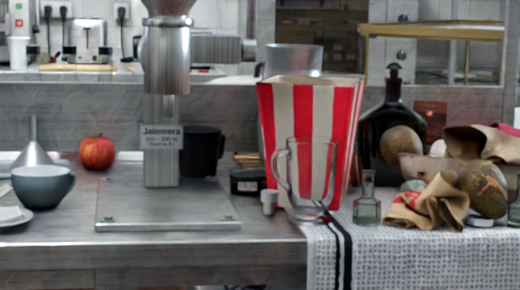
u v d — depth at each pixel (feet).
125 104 6.531
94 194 5.543
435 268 4.754
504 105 6.926
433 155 5.744
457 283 4.784
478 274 4.792
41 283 4.708
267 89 5.136
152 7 4.772
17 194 5.121
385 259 4.710
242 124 6.669
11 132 6.450
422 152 5.711
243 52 5.565
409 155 5.447
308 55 5.954
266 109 5.166
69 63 13.145
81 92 6.476
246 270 4.848
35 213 5.055
